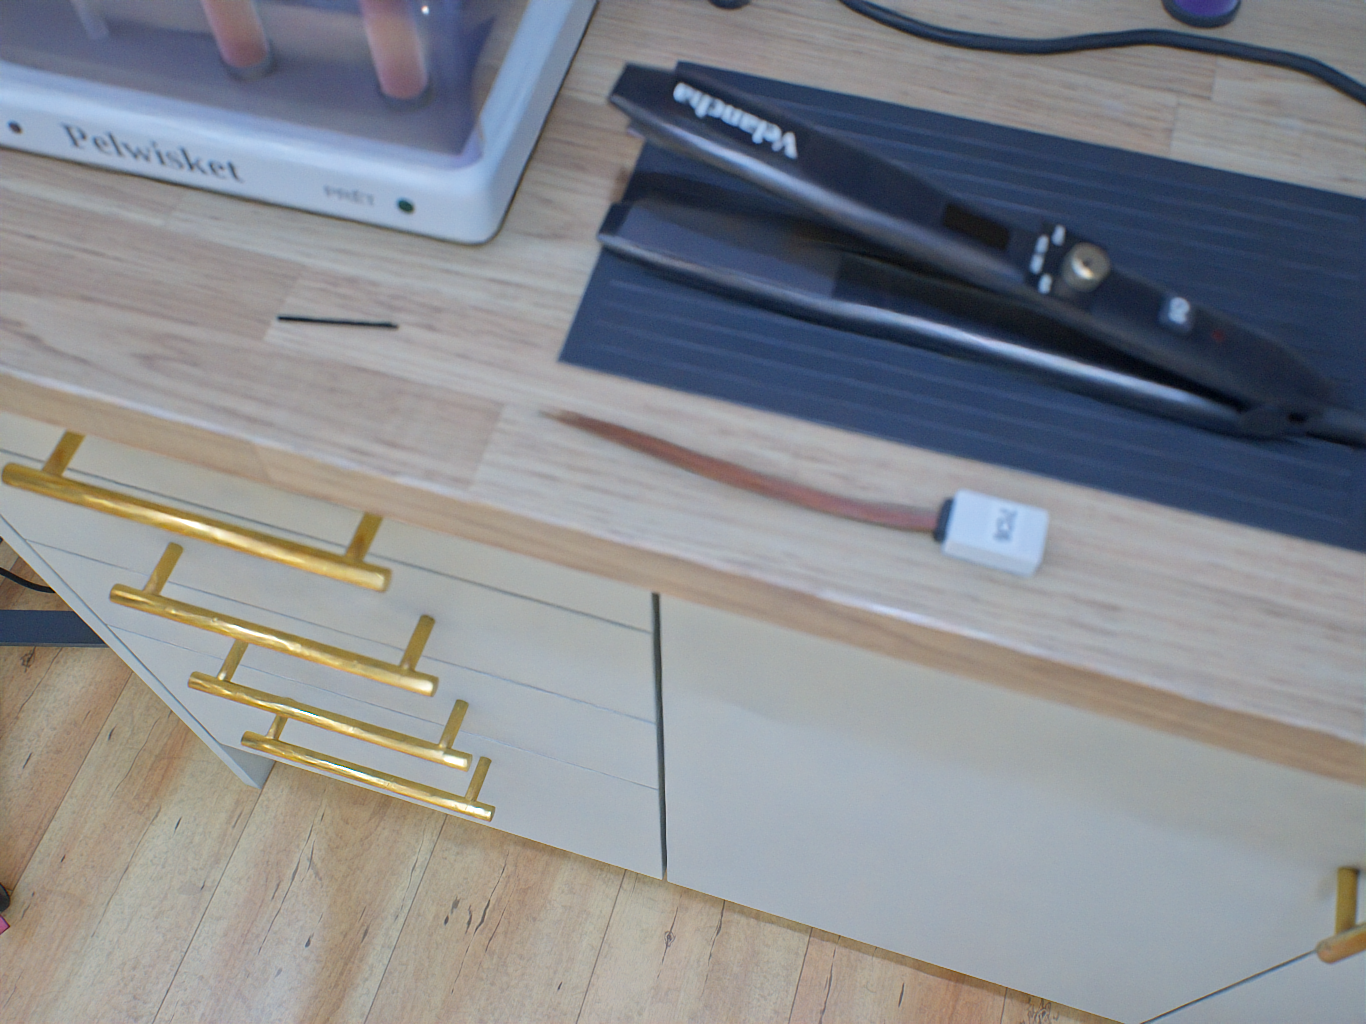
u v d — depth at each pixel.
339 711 0.967
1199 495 0.487
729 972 1.236
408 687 0.711
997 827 0.749
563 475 0.495
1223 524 0.484
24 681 1.382
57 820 1.308
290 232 0.554
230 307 0.534
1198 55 0.605
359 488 0.511
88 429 0.542
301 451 0.501
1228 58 0.604
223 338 0.526
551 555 0.511
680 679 0.698
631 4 0.623
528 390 0.514
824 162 0.468
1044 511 0.472
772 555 0.478
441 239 0.552
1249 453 0.496
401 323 0.530
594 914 1.262
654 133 0.465
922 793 0.738
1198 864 0.703
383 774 0.947
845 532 0.482
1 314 0.533
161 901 1.269
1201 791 0.618
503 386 0.515
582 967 1.238
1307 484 0.488
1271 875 0.685
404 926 1.257
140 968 1.238
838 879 0.951
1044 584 0.472
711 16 0.619
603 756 0.863
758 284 0.518
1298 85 0.596
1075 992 1.029
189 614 0.729
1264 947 0.791
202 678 0.855
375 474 0.497
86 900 1.270
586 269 0.544
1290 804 0.600
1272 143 0.578
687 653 0.663
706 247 0.525
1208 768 0.594
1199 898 0.750
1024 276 0.467
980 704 0.609
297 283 0.540
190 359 0.521
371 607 0.747
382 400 0.512
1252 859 0.673
